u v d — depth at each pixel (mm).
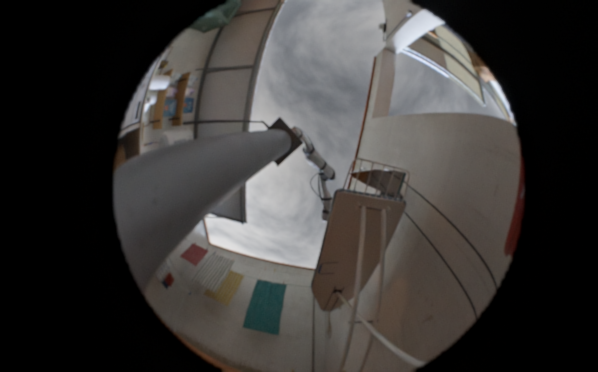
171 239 87
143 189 62
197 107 1816
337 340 1211
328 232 774
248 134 281
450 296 339
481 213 325
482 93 1236
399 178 683
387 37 1171
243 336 1387
